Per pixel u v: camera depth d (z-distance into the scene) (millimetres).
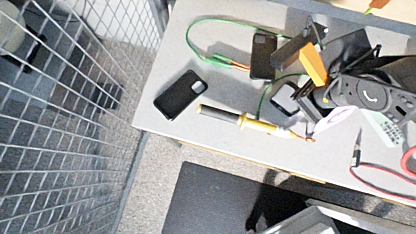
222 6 764
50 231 1333
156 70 710
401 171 640
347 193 1385
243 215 1352
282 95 619
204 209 1359
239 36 738
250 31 742
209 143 658
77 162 1425
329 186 1176
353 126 670
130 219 1349
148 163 1424
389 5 643
